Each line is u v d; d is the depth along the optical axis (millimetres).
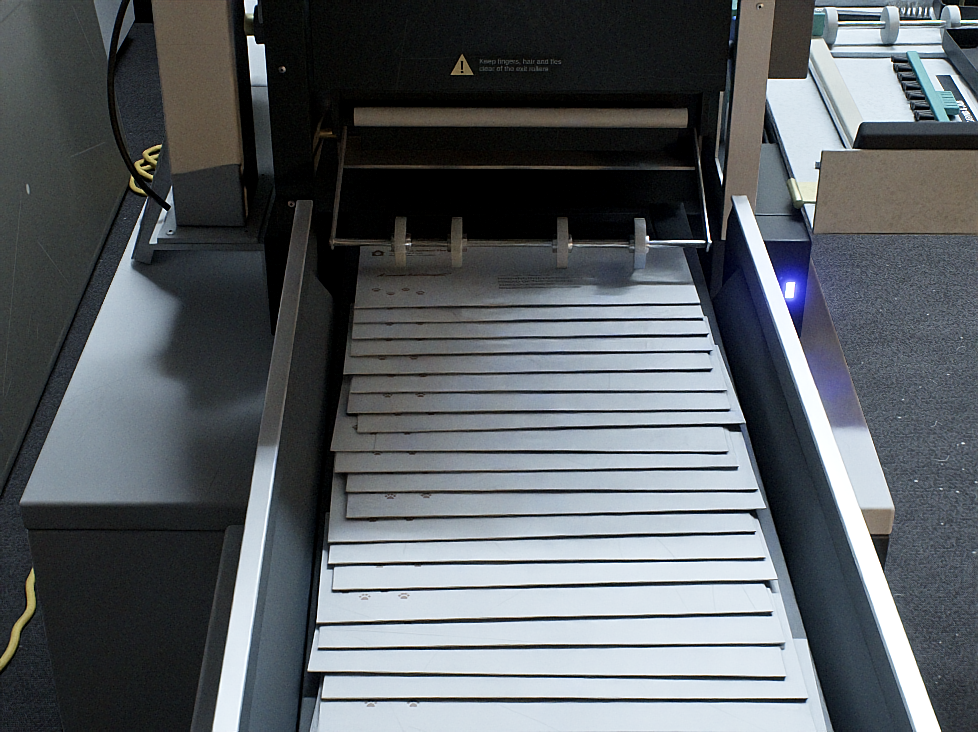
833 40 1606
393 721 806
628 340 1115
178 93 1257
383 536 930
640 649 852
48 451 1221
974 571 2053
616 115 1232
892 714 783
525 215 1289
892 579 2039
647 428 1026
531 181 1383
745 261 1159
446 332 1121
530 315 1141
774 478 986
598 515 949
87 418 1258
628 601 883
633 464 990
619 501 960
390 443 1009
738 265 1180
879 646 812
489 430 1023
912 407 2368
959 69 1540
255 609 820
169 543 1185
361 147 1276
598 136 1269
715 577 899
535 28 1207
